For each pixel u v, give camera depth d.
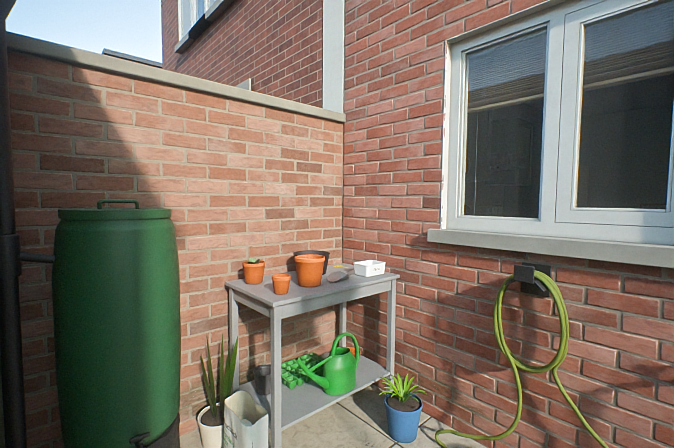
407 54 1.975
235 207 1.898
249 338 1.996
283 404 1.717
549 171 1.494
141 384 1.156
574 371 1.406
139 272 1.134
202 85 1.711
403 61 1.998
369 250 2.256
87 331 1.078
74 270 1.070
